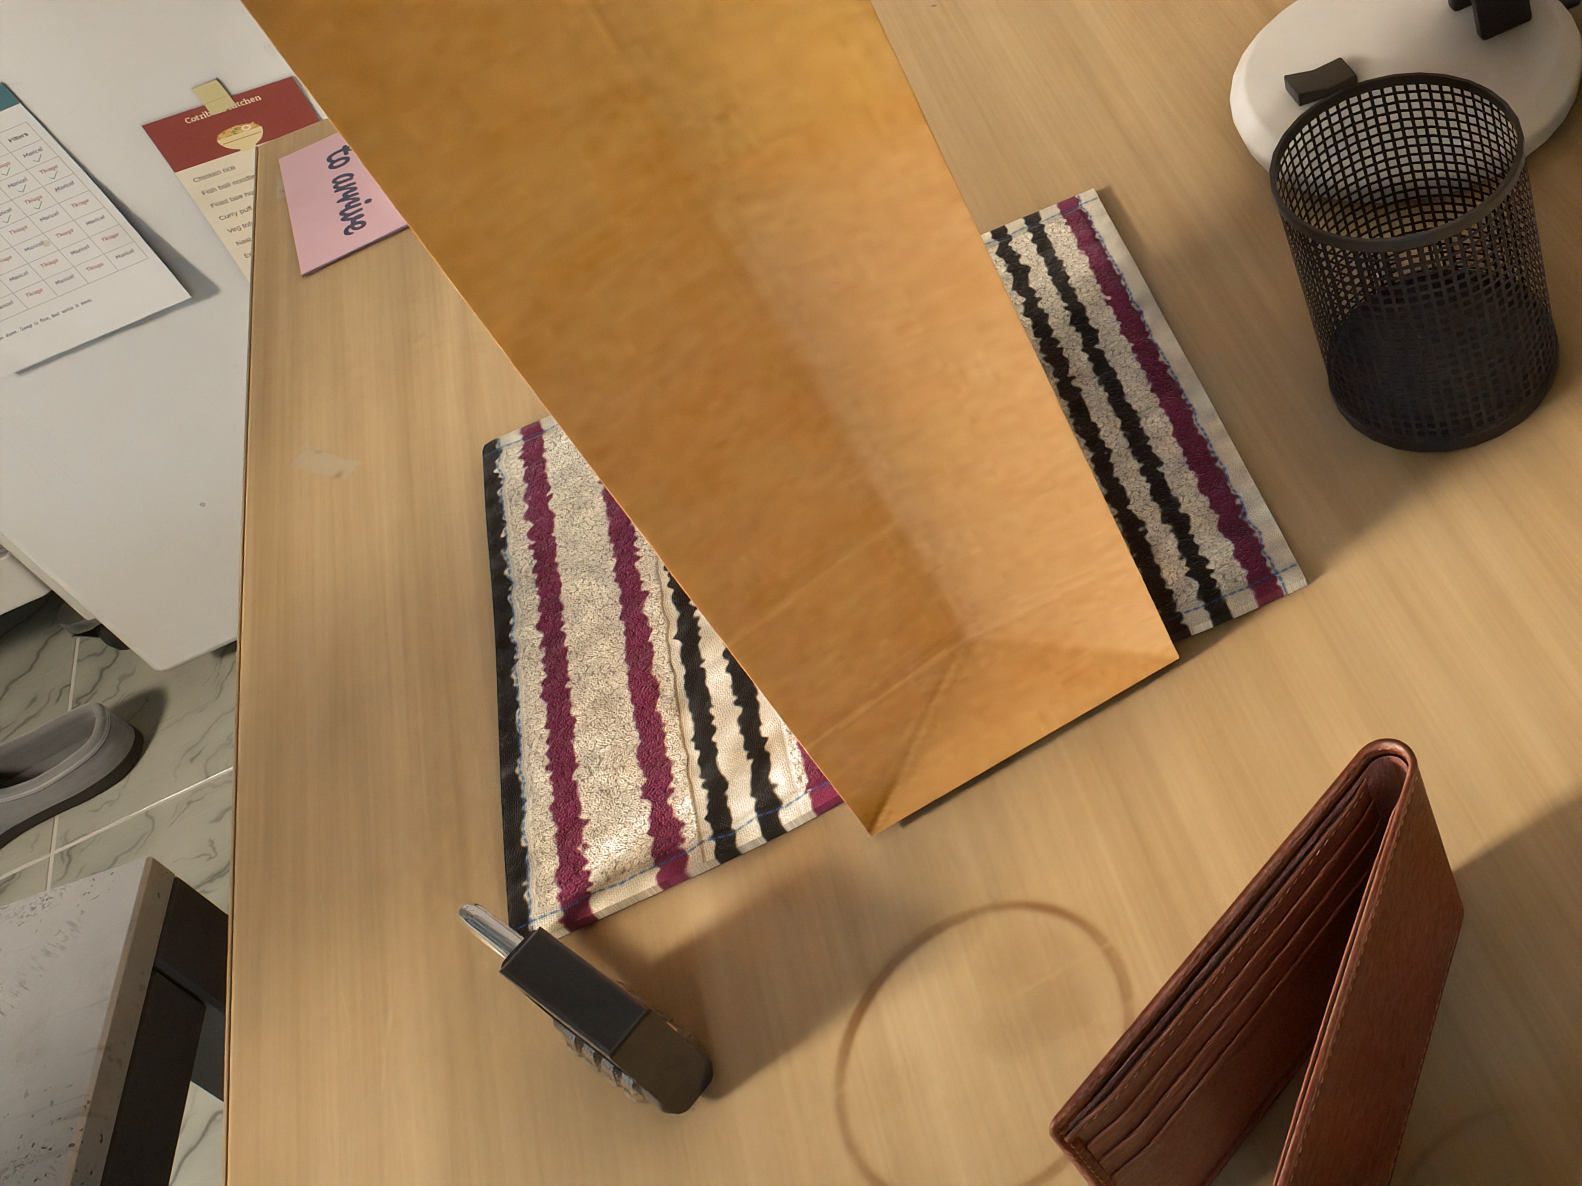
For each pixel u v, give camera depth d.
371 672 0.602
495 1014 0.500
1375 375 0.623
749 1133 0.463
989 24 0.832
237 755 0.586
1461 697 0.524
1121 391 0.635
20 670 1.640
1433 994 0.451
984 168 0.751
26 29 1.221
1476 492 0.579
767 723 0.553
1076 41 0.810
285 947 0.527
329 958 0.522
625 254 0.383
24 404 1.363
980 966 0.487
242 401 1.442
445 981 0.510
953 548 0.482
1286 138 0.574
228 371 1.423
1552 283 0.644
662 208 0.385
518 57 0.349
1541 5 0.738
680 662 0.577
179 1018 0.631
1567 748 0.506
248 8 0.312
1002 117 0.776
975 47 0.820
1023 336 0.449
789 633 0.460
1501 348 0.622
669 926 0.511
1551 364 0.607
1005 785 0.528
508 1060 0.489
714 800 0.535
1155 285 0.679
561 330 0.380
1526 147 0.691
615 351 0.391
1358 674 0.536
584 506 0.637
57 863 1.468
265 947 0.528
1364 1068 0.401
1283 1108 0.445
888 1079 0.467
